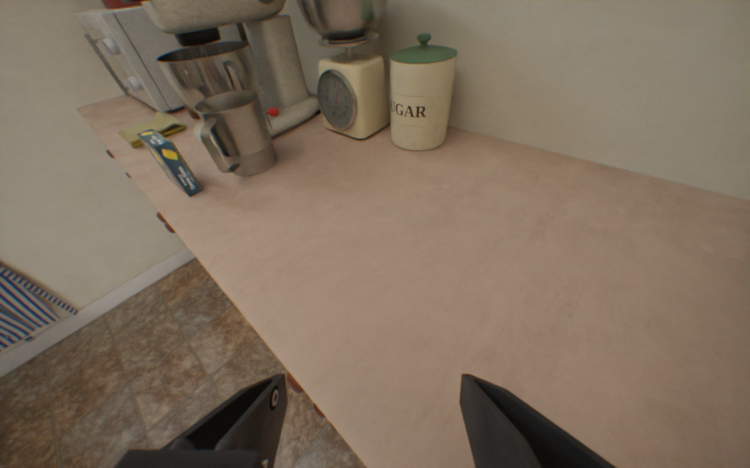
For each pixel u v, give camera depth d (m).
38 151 1.008
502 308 0.301
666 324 0.273
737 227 0.353
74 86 1.004
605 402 0.231
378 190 0.480
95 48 0.780
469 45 0.517
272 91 0.726
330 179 0.520
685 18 0.336
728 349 0.252
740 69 0.330
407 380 0.257
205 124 0.453
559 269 0.331
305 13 0.485
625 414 0.224
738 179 0.382
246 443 0.072
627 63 0.391
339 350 0.283
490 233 0.383
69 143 1.058
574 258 0.340
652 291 0.300
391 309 0.311
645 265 0.324
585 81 0.433
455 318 0.297
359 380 0.260
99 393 1.122
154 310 1.394
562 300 0.301
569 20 0.406
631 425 0.219
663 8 0.343
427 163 0.531
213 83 0.554
